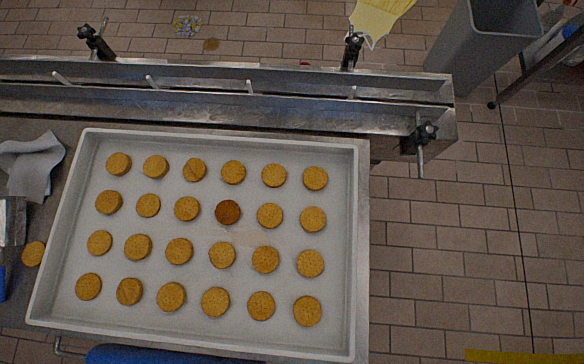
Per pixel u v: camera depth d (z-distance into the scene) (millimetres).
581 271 1361
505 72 1707
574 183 1491
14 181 615
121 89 650
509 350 1276
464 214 1465
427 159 760
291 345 516
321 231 579
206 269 565
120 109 685
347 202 595
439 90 670
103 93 674
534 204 1467
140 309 547
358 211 593
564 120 1601
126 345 584
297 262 549
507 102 1646
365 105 628
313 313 520
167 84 701
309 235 578
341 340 519
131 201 611
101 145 654
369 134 648
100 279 564
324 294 544
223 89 695
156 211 597
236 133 655
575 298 1326
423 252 1418
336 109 656
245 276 559
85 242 589
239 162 612
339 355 482
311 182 593
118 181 626
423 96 667
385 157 774
